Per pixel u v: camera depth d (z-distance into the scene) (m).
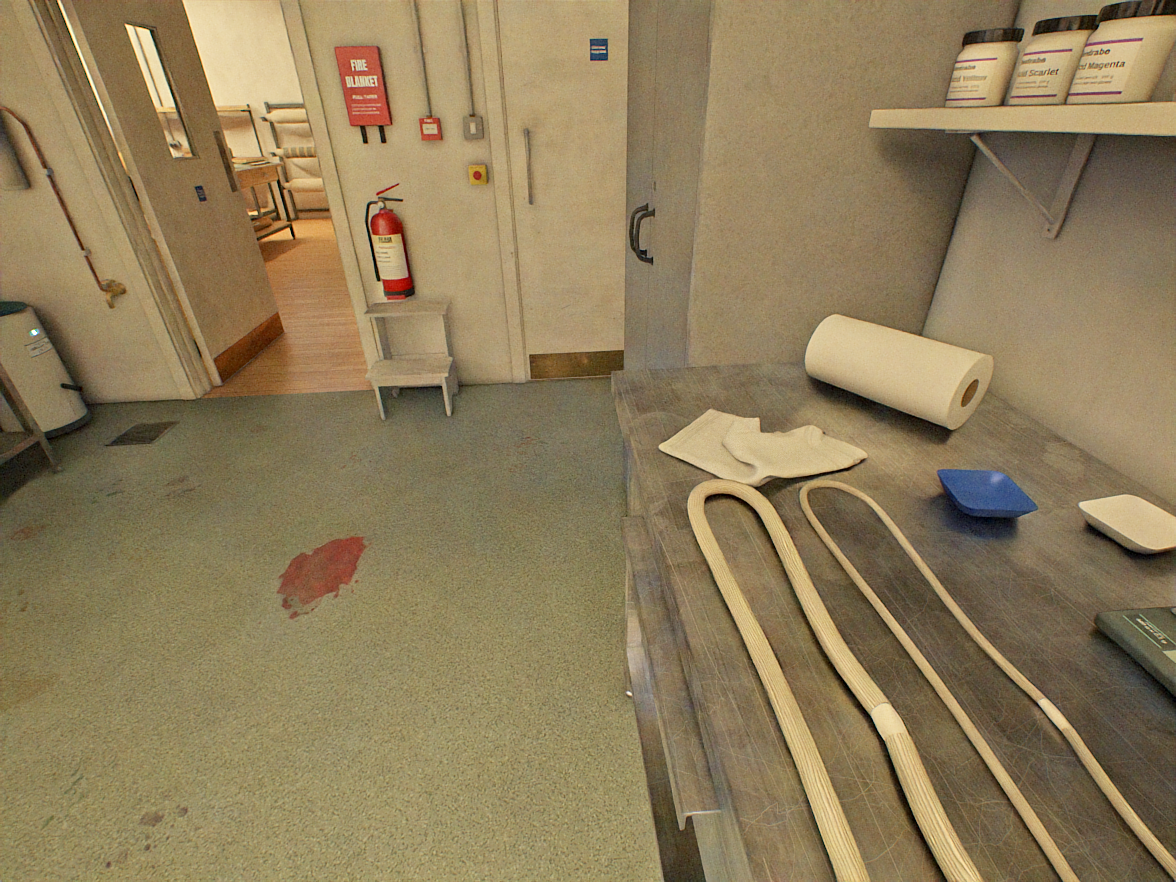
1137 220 0.665
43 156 2.474
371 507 2.181
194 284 3.031
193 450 2.600
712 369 1.010
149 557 1.959
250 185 6.304
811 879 0.337
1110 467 0.708
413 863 1.131
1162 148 0.633
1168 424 0.643
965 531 0.609
